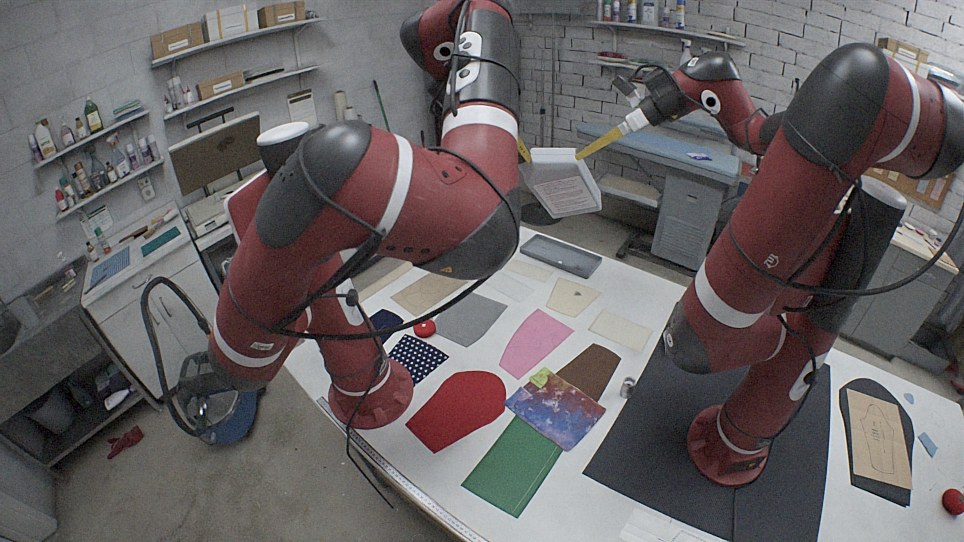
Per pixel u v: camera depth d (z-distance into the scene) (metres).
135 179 1.511
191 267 1.585
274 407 1.686
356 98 2.710
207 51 1.609
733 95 0.518
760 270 0.310
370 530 1.195
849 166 0.196
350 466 1.449
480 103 0.381
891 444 0.469
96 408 1.225
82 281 1.163
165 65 1.417
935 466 0.370
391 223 0.274
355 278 2.644
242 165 1.964
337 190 0.244
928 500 0.322
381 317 1.012
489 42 0.411
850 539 0.348
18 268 0.924
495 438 0.704
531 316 1.003
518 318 0.999
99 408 1.232
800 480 0.498
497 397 0.790
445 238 0.309
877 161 0.197
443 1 0.500
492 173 0.353
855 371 0.686
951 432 0.411
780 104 1.863
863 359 1.613
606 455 0.650
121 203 1.469
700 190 2.157
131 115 1.277
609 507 0.557
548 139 3.290
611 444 0.670
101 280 1.171
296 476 1.369
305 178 0.236
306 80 2.296
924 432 0.449
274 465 1.398
